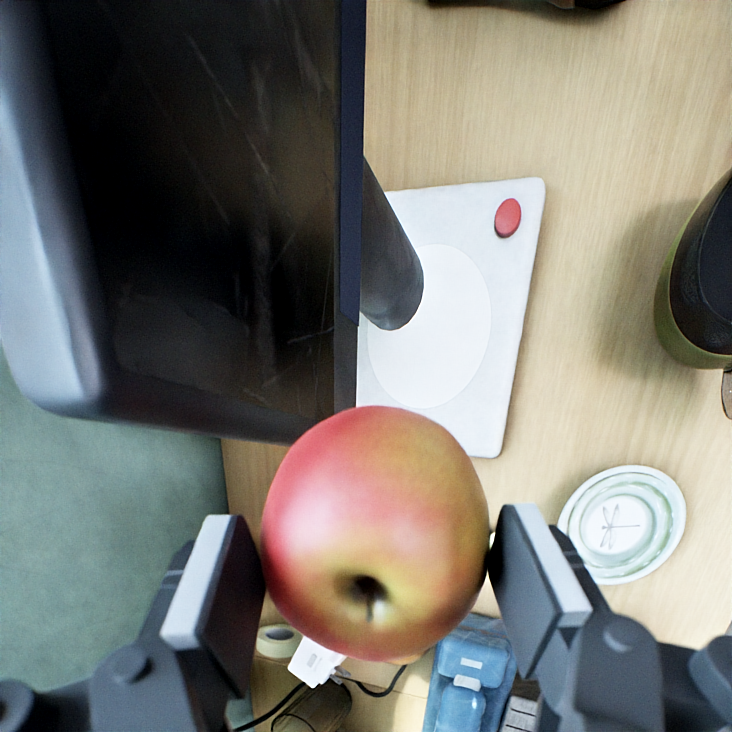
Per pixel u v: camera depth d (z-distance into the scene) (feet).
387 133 0.921
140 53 0.212
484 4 0.796
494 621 1.241
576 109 0.814
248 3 0.264
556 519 1.142
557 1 0.742
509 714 1.241
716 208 0.636
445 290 0.945
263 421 0.366
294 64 0.311
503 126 0.857
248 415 0.345
